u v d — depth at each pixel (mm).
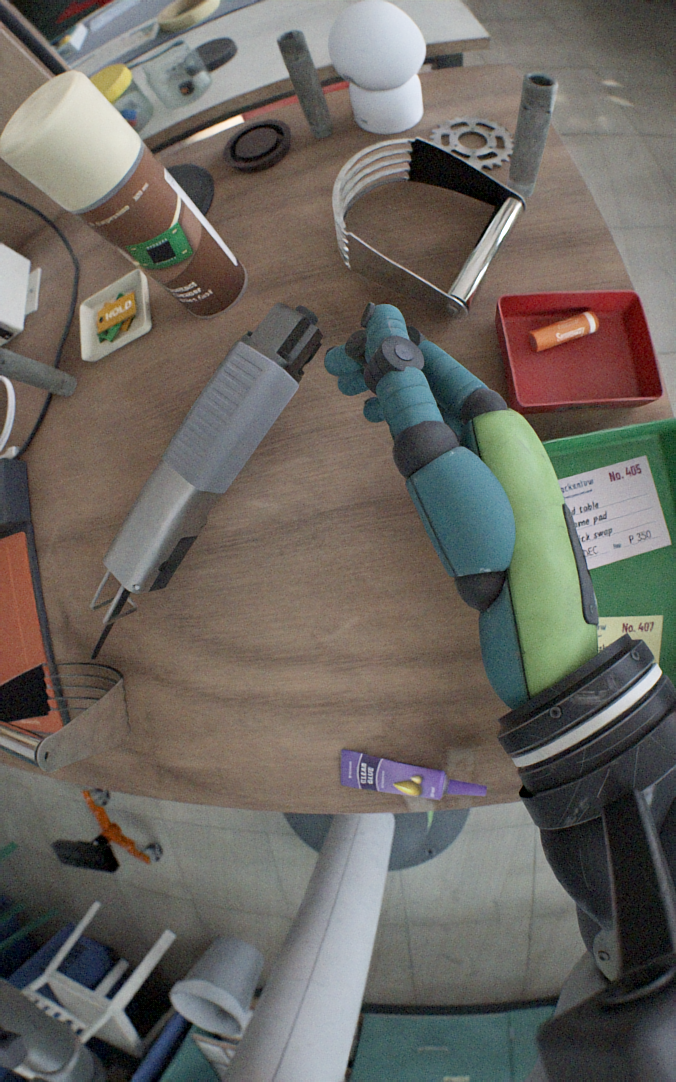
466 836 968
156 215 184
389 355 132
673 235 787
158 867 1228
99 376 326
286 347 226
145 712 319
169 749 314
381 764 263
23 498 339
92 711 250
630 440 227
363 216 267
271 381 225
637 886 50
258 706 293
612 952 69
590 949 77
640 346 211
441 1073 666
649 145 771
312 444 280
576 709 97
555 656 106
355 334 174
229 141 282
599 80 784
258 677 292
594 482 234
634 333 214
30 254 360
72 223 343
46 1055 190
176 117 312
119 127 132
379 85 207
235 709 298
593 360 231
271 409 243
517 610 112
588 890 78
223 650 299
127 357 318
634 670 96
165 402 308
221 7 299
